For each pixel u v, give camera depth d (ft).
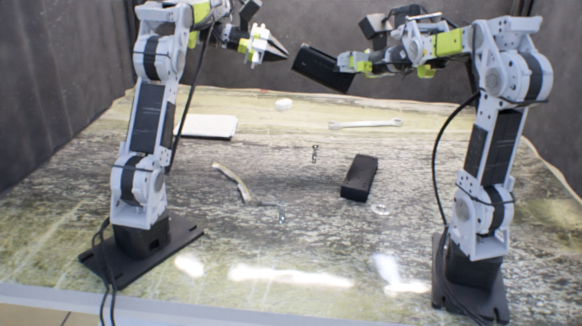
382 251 2.829
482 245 2.475
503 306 2.396
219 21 3.527
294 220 3.087
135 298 2.384
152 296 2.397
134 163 2.474
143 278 2.516
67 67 3.921
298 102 5.174
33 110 3.480
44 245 2.723
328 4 4.947
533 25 2.056
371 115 4.914
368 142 4.282
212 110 4.834
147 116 2.584
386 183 3.598
